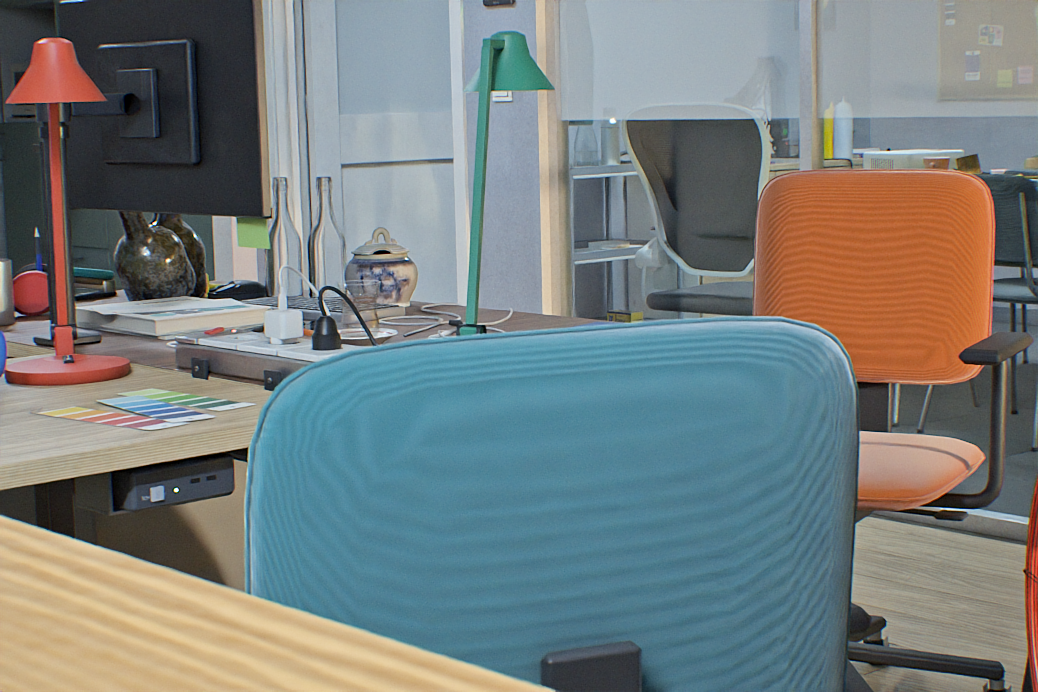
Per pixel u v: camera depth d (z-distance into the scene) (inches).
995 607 153.24
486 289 225.76
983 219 129.06
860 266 132.81
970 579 162.05
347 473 45.56
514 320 112.11
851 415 51.28
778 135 314.48
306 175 257.90
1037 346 302.87
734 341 49.28
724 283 236.75
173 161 106.72
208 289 130.26
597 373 47.69
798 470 50.50
